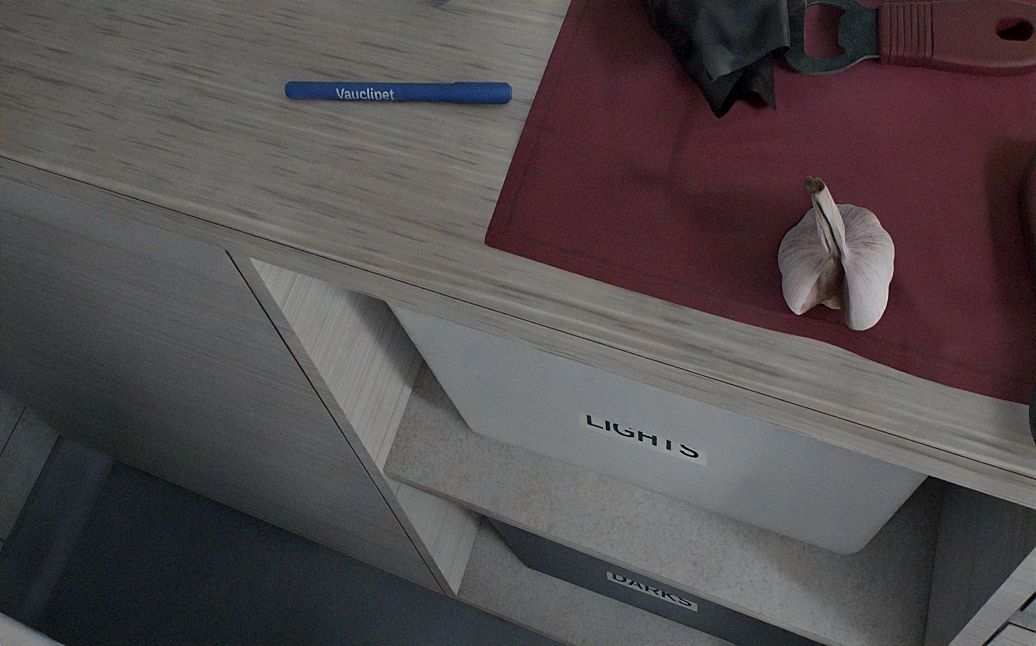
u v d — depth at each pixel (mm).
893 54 530
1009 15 526
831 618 818
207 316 769
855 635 810
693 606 1075
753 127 536
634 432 763
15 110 628
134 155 596
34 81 637
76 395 1191
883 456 475
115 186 588
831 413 462
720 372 478
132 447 1313
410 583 1396
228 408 962
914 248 490
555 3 597
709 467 770
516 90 573
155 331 855
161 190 581
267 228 557
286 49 615
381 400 902
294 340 737
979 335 466
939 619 756
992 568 621
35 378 1207
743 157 528
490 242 530
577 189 536
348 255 541
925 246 490
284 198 565
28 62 645
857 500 712
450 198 547
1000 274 477
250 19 631
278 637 1392
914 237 493
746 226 510
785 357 477
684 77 557
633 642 1200
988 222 490
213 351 835
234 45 623
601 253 516
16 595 1436
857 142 521
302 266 567
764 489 766
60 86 631
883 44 531
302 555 1439
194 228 585
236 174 578
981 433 447
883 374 465
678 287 501
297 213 559
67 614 1455
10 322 1033
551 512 894
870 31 542
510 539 1143
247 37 624
